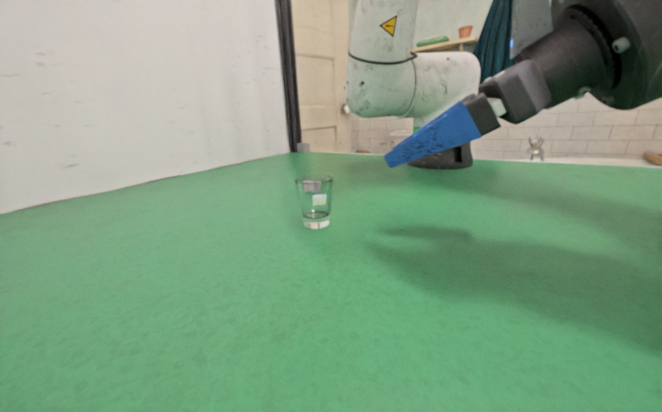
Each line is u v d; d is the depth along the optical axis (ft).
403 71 1.631
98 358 0.502
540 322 0.523
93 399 0.426
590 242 0.806
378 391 0.412
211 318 0.587
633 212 0.998
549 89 0.555
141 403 0.415
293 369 0.457
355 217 1.111
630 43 0.442
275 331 0.540
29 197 1.564
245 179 1.953
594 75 0.525
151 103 2.034
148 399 0.421
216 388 0.432
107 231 1.120
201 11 2.238
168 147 2.177
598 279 0.638
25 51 1.471
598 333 0.491
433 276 0.688
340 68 4.574
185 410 0.401
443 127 0.605
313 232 0.991
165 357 0.495
